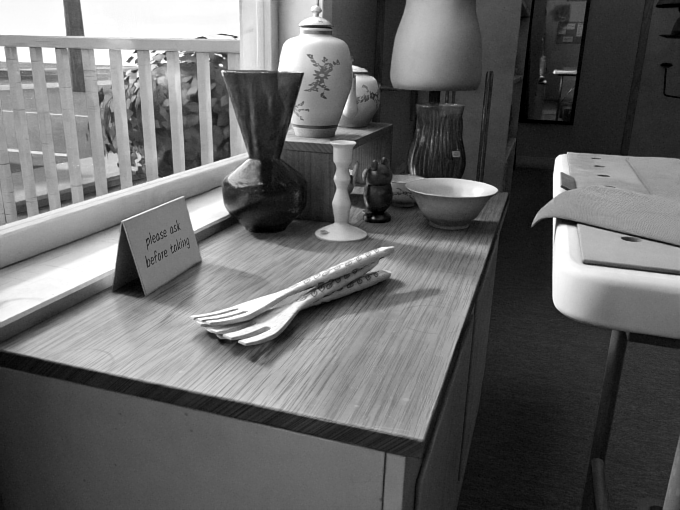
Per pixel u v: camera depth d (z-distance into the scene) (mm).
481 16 2485
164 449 597
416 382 589
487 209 1274
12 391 643
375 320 725
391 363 624
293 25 1496
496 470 1366
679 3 3200
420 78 1550
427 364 624
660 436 1506
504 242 3069
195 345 651
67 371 608
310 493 554
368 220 1150
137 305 749
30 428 651
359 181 1502
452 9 1529
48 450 652
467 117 2618
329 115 1150
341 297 791
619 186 699
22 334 666
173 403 576
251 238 1032
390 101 2258
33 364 621
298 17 1486
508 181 3520
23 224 845
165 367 605
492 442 1465
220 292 797
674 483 516
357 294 802
